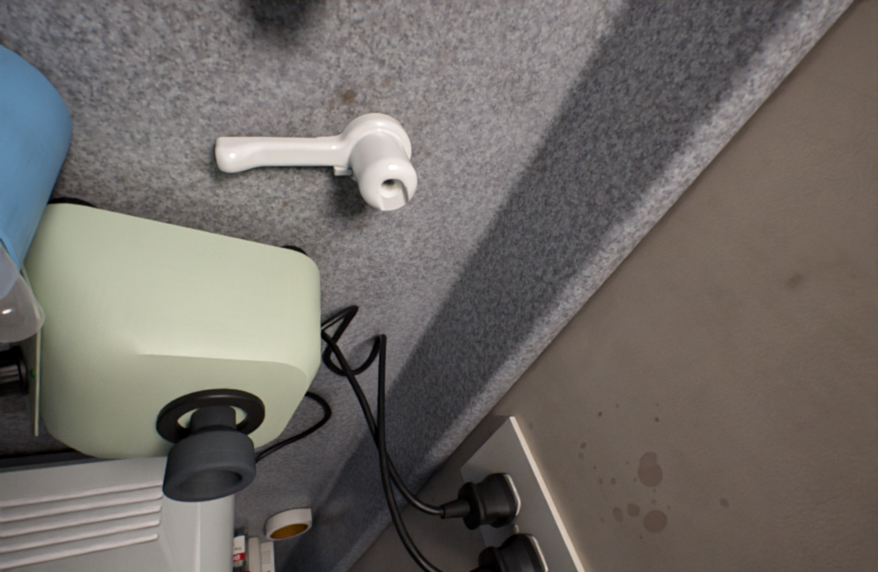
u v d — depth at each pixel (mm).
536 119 278
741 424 191
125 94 196
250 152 220
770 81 185
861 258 162
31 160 156
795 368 176
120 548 306
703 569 199
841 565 159
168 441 228
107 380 190
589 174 250
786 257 182
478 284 336
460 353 349
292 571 729
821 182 174
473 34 227
